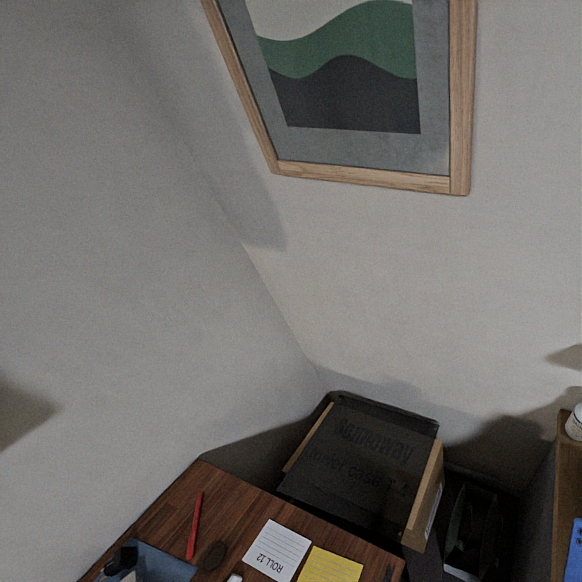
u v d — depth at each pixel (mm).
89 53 471
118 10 475
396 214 550
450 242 550
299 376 1114
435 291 649
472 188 467
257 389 935
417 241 575
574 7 304
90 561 611
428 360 846
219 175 644
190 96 535
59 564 565
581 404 662
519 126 389
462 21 321
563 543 551
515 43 337
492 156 425
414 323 753
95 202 511
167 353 668
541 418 841
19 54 412
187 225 653
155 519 667
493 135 407
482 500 1297
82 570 601
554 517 602
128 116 528
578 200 425
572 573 479
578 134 373
